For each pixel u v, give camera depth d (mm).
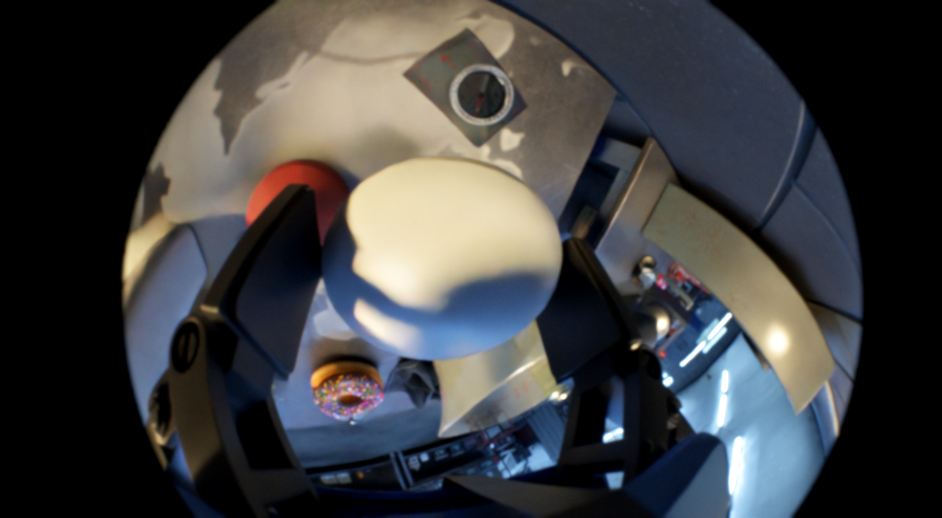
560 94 139
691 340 5475
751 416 2672
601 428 55
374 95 91
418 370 286
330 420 322
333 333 207
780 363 141
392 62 78
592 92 144
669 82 80
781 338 145
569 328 64
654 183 292
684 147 179
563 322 67
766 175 73
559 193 226
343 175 120
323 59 51
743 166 101
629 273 497
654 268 450
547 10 57
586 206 1101
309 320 180
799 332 108
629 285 558
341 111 87
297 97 61
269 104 51
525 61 107
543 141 172
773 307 163
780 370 138
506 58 102
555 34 91
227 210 74
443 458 4311
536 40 93
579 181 982
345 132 99
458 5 54
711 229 255
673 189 302
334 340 214
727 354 8509
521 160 178
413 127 121
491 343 55
